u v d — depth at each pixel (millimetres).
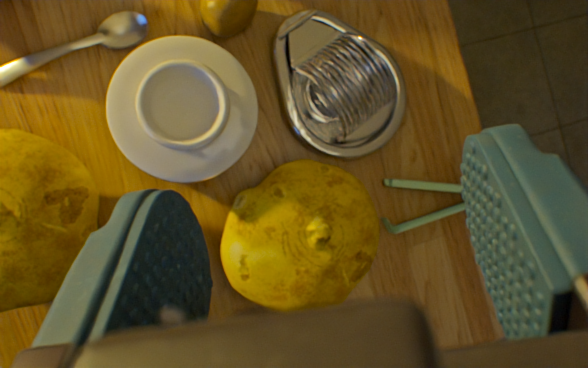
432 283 460
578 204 78
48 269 320
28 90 386
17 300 321
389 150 452
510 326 94
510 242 85
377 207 449
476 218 110
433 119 462
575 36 1568
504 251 91
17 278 314
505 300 95
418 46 460
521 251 80
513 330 92
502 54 1509
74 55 394
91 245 99
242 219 354
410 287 455
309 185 358
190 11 414
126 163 402
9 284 314
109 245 97
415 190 458
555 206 79
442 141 464
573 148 1560
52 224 320
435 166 462
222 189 418
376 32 451
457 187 451
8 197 310
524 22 1527
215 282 416
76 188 334
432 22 464
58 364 75
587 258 70
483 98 1492
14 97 384
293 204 352
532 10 1534
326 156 439
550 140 1542
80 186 338
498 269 99
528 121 1526
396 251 453
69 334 81
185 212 123
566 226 75
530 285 77
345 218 360
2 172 311
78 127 394
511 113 1513
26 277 316
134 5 405
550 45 1547
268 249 348
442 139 464
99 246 97
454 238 466
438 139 463
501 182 87
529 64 1529
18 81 385
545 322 74
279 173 371
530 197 82
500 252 92
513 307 89
